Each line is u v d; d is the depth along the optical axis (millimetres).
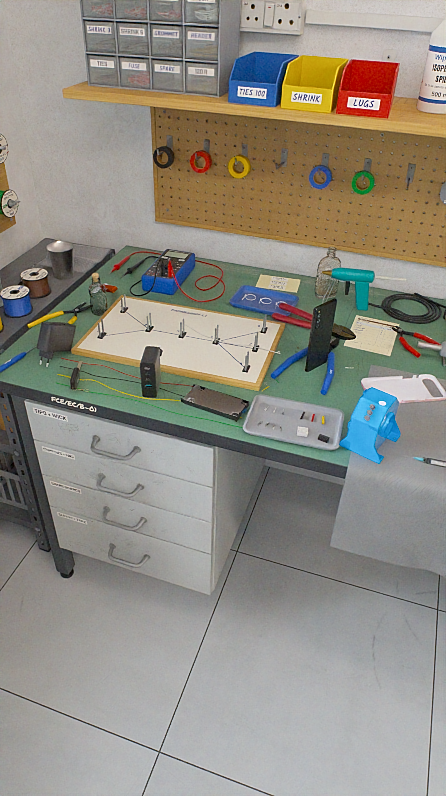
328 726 1372
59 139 1592
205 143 1449
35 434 1294
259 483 1994
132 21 1165
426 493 967
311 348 1179
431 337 1339
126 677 1455
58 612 1592
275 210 1496
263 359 1229
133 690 1430
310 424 1080
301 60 1205
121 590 1652
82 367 1213
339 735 1357
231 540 1554
